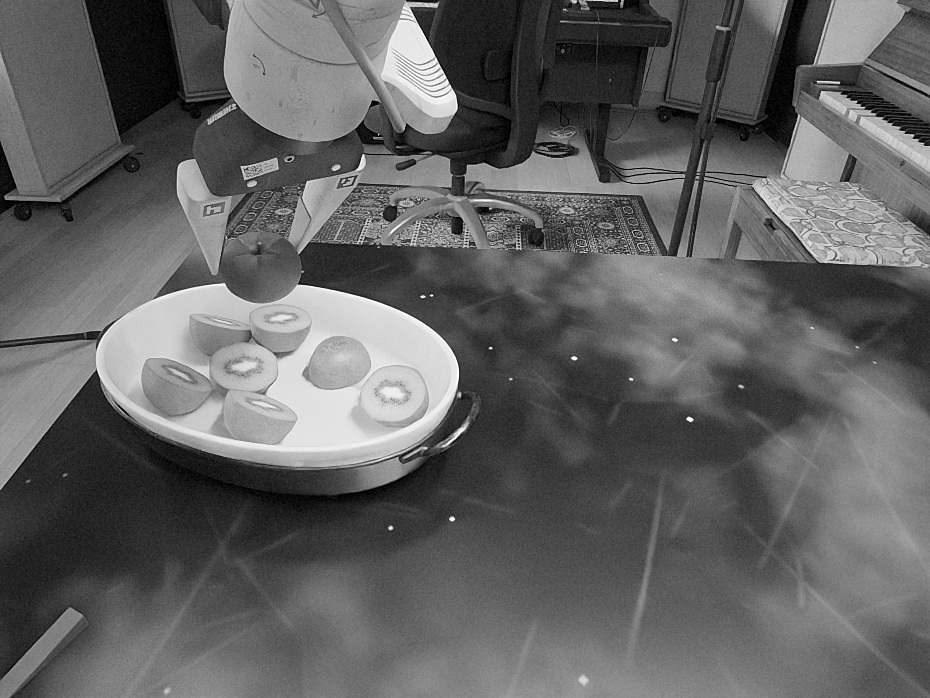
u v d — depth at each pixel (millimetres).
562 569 486
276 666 418
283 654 425
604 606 461
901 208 2007
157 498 529
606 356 710
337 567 481
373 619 448
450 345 718
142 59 3871
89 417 605
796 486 561
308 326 636
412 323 613
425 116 350
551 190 3161
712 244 2730
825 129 1964
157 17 4014
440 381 585
